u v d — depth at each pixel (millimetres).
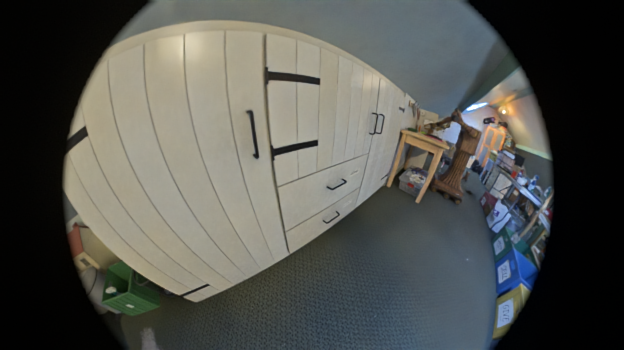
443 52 272
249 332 403
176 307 380
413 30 203
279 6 140
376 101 633
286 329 444
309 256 833
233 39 166
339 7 160
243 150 342
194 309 420
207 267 416
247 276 623
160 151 190
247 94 271
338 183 757
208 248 391
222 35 144
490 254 483
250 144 348
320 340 397
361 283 656
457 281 471
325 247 893
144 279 337
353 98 511
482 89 494
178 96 167
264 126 348
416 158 1847
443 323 291
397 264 726
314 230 844
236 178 366
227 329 387
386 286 613
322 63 338
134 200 166
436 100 1176
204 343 275
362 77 476
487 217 853
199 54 144
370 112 644
